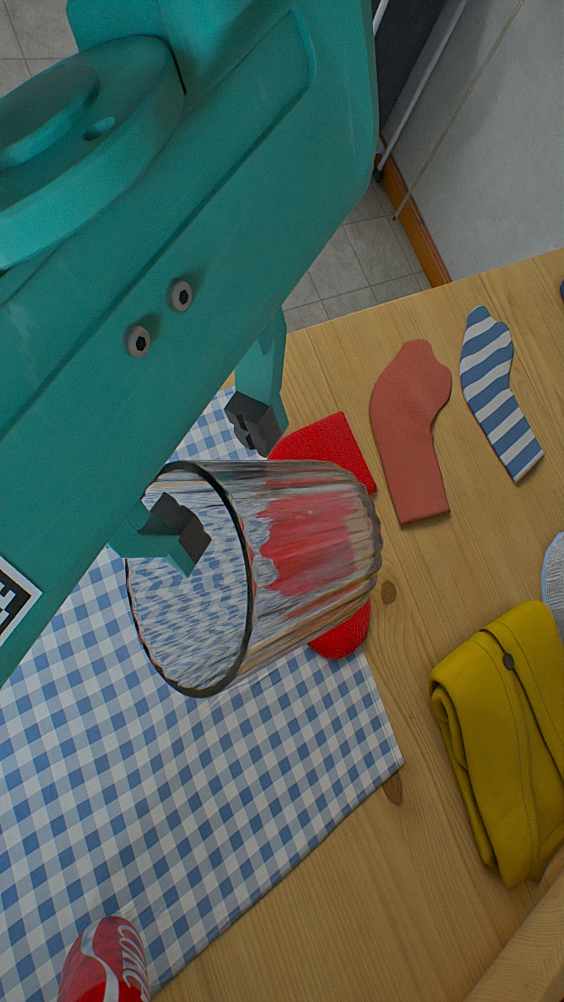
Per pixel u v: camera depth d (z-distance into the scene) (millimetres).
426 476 609
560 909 490
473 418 670
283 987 414
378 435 602
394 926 457
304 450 553
